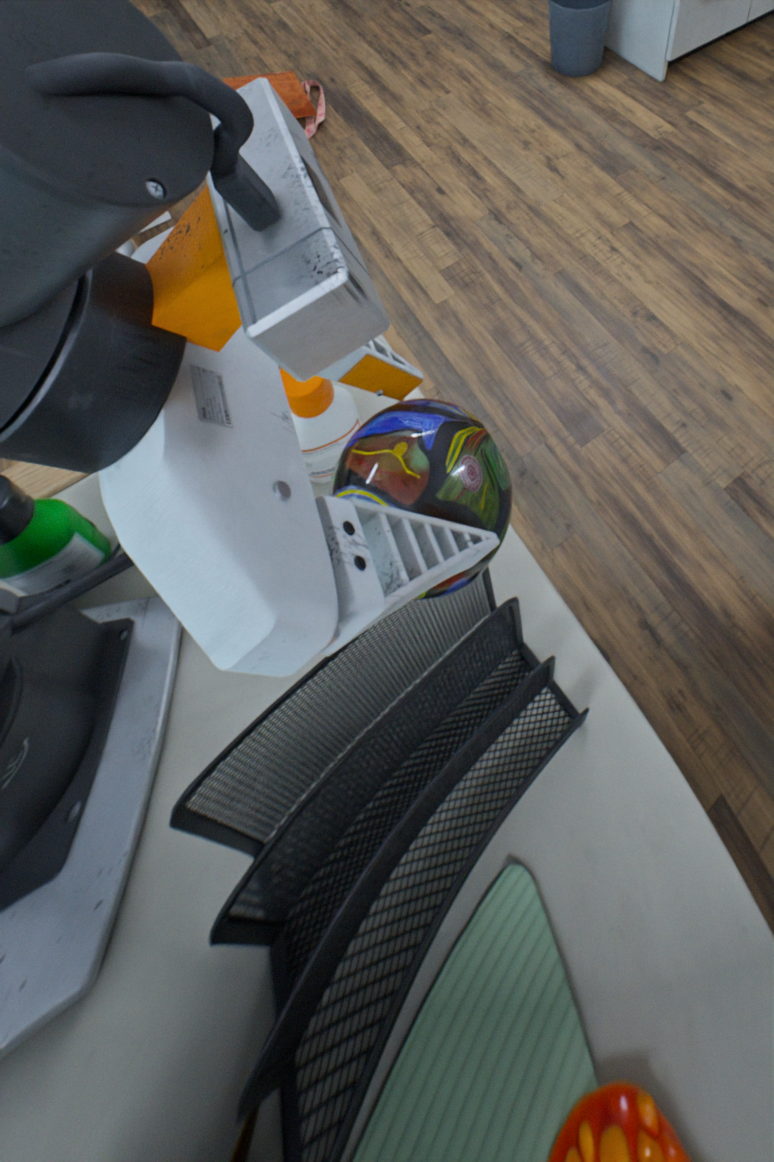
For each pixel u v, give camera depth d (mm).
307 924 372
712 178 1985
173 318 177
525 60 2461
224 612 160
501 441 1467
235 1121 353
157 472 167
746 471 1392
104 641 442
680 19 2153
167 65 136
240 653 160
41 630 389
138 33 144
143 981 373
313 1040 357
